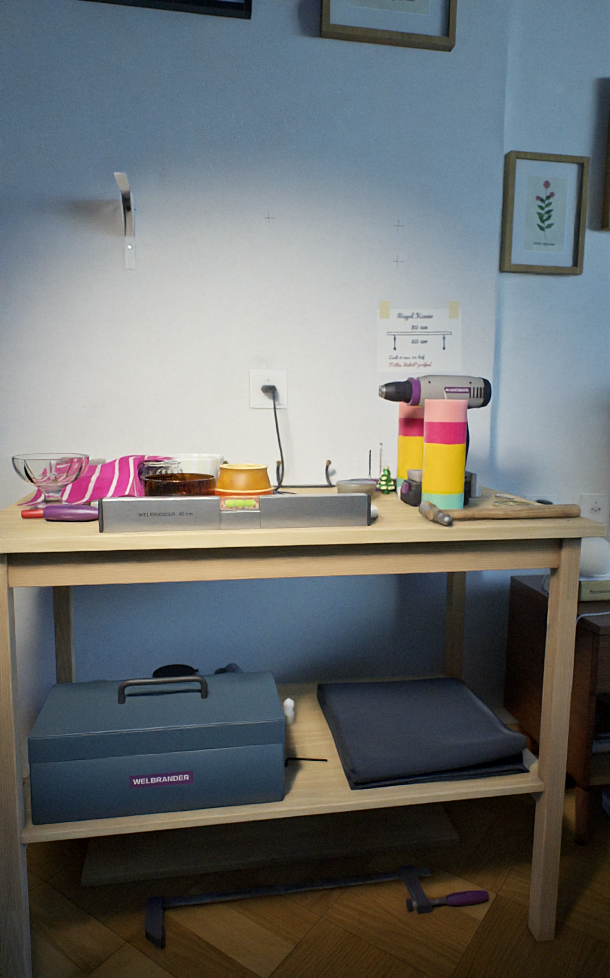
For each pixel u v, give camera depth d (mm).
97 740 1020
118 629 1509
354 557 1030
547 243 1614
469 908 1257
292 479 1534
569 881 1331
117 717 1065
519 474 1705
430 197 1504
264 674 1237
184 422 1474
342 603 1597
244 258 1450
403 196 1493
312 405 1520
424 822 1483
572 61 1586
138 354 1437
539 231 1606
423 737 1238
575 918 1236
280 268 1466
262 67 1404
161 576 981
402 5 1418
